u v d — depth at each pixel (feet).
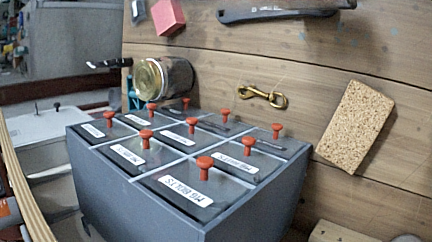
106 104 3.515
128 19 1.893
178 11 1.477
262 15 1.139
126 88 2.069
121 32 6.758
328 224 1.127
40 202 1.335
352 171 0.957
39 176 1.528
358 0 0.886
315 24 1.032
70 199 1.447
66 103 4.676
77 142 0.986
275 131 1.145
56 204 1.363
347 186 1.070
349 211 1.077
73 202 1.426
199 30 1.452
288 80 1.170
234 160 0.914
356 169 0.975
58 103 2.296
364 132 0.902
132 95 1.908
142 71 1.367
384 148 0.935
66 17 5.305
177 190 0.699
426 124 0.799
